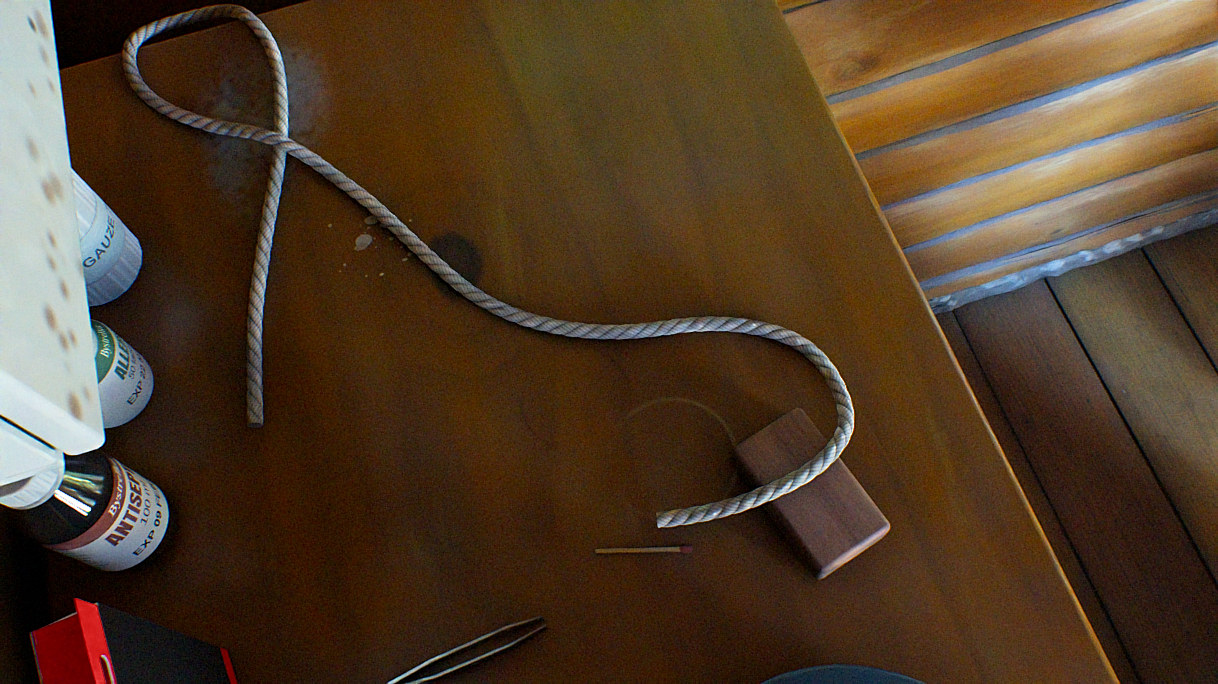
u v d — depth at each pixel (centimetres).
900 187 131.8
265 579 48.6
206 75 60.7
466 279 54.5
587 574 48.0
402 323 53.6
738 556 48.1
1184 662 151.5
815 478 47.5
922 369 51.4
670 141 57.4
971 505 48.5
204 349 53.5
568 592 47.7
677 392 51.4
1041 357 171.4
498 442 50.8
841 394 49.8
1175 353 170.8
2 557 49.0
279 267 55.3
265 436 51.4
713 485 49.5
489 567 48.3
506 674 46.4
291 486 50.3
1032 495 162.2
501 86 59.4
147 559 48.4
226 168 58.0
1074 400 168.2
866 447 49.9
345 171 57.6
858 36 101.0
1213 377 168.7
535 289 54.1
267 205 55.9
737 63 59.4
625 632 46.9
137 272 55.1
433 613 47.6
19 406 26.7
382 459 50.7
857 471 49.4
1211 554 157.5
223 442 51.4
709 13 60.9
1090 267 177.8
